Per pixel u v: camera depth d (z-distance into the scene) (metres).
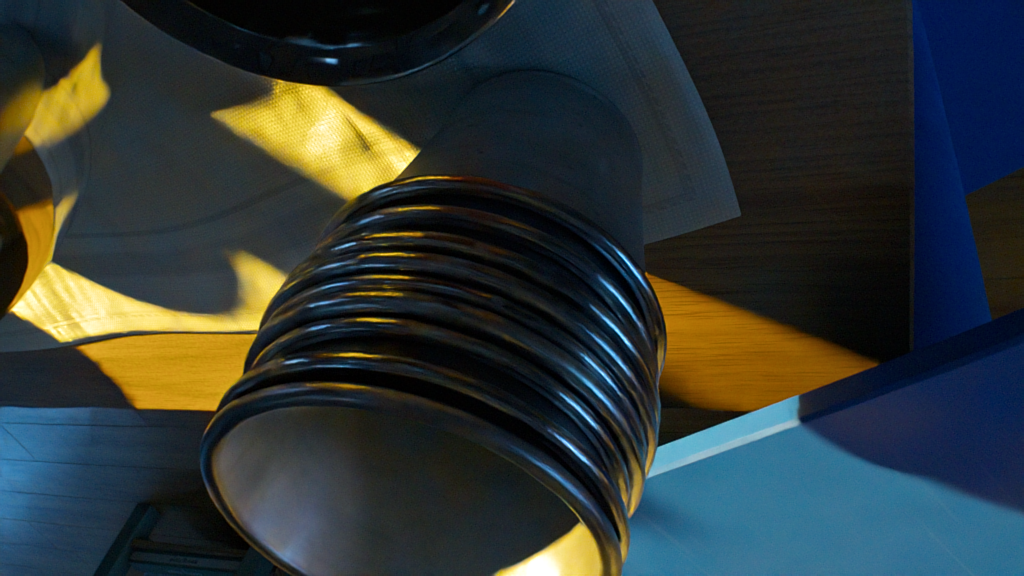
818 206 0.237
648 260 0.266
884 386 0.235
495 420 0.137
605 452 0.151
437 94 0.241
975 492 0.254
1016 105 0.992
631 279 0.174
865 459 0.256
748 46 0.210
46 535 2.838
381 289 0.146
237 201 0.292
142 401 0.406
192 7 0.121
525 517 0.193
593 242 0.169
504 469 0.204
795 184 0.234
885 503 0.269
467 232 0.163
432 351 0.142
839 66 0.208
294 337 0.150
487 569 0.189
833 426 0.249
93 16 0.168
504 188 0.166
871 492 0.266
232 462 0.163
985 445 0.239
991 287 1.199
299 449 0.185
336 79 0.121
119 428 2.142
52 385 0.419
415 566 0.192
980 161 1.055
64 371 0.405
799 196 0.237
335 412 0.195
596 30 0.215
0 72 0.141
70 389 0.416
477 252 0.151
